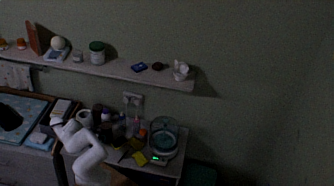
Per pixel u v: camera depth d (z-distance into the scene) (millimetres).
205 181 2519
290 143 2064
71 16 2038
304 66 1958
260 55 1966
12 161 2272
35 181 2389
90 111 2324
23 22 2136
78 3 1969
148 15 1933
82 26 2070
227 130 2422
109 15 1983
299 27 1807
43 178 2341
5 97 2505
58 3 1995
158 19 1938
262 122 2307
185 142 2347
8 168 2342
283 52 1924
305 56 1914
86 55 2163
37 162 2220
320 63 1797
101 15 1993
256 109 2241
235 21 1855
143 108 2438
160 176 2334
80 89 2433
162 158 2163
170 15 1907
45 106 2467
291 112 2158
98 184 1607
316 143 1655
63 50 2127
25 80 2369
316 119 1711
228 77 2113
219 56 2024
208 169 2610
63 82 2419
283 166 2122
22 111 2403
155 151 2158
